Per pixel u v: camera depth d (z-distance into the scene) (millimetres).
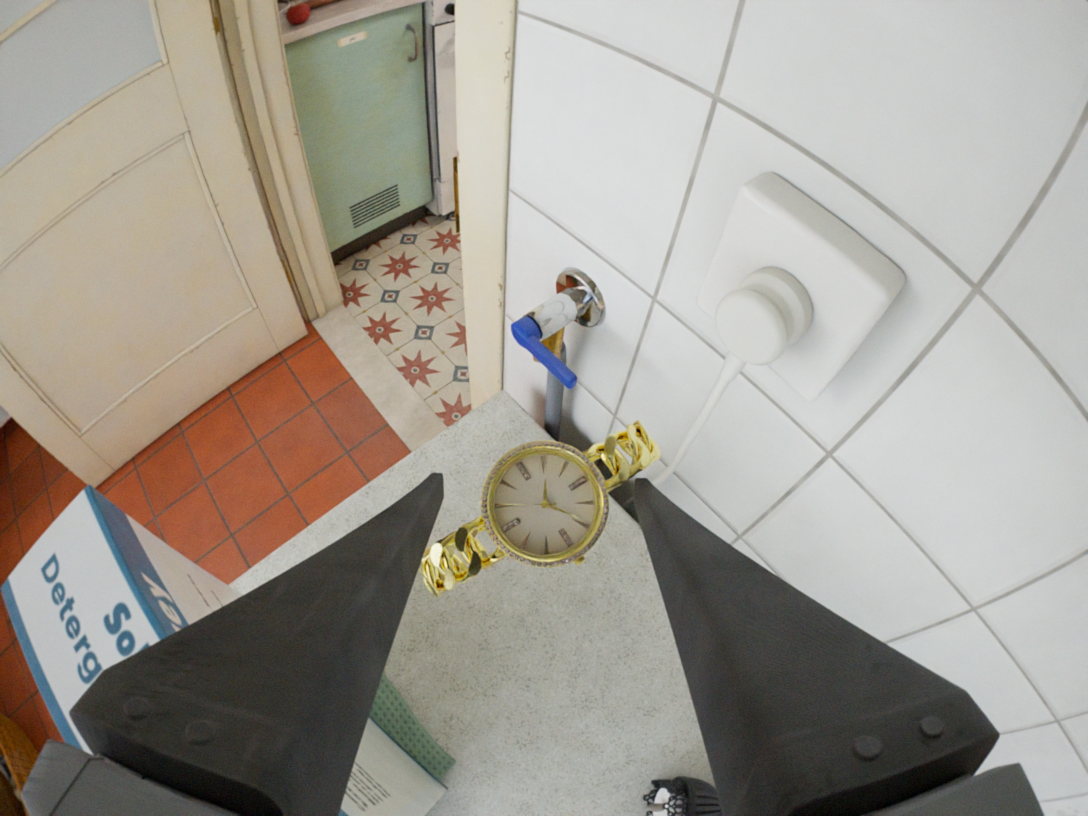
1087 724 170
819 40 166
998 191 143
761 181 219
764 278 223
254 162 1110
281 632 79
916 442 243
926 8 119
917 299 203
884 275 195
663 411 419
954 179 157
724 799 68
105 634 149
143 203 908
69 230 785
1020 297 157
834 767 51
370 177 1549
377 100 1349
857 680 68
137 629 154
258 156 1099
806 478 330
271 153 1111
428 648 413
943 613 276
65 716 125
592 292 394
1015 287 157
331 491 1360
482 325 590
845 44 158
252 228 1193
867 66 157
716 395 274
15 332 788
